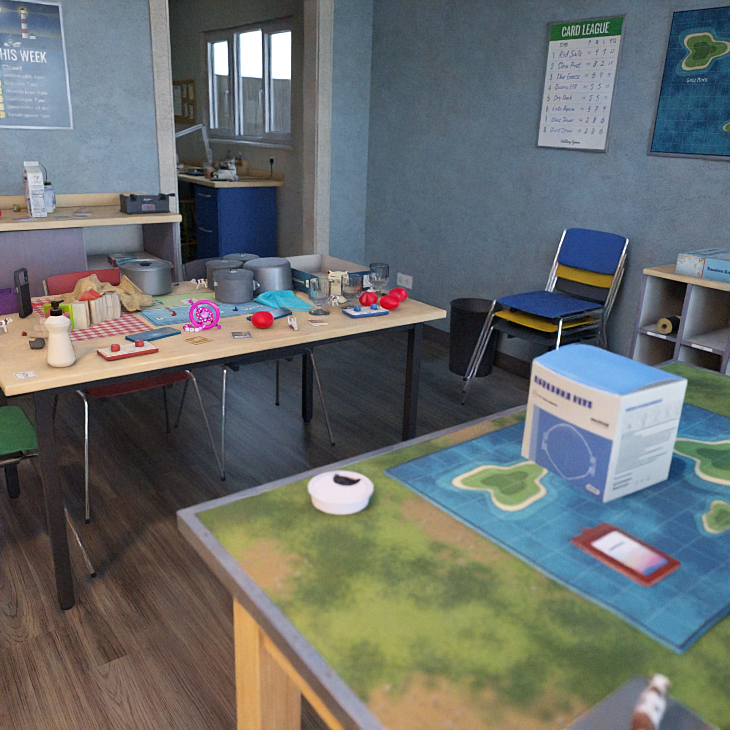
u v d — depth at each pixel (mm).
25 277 2264
